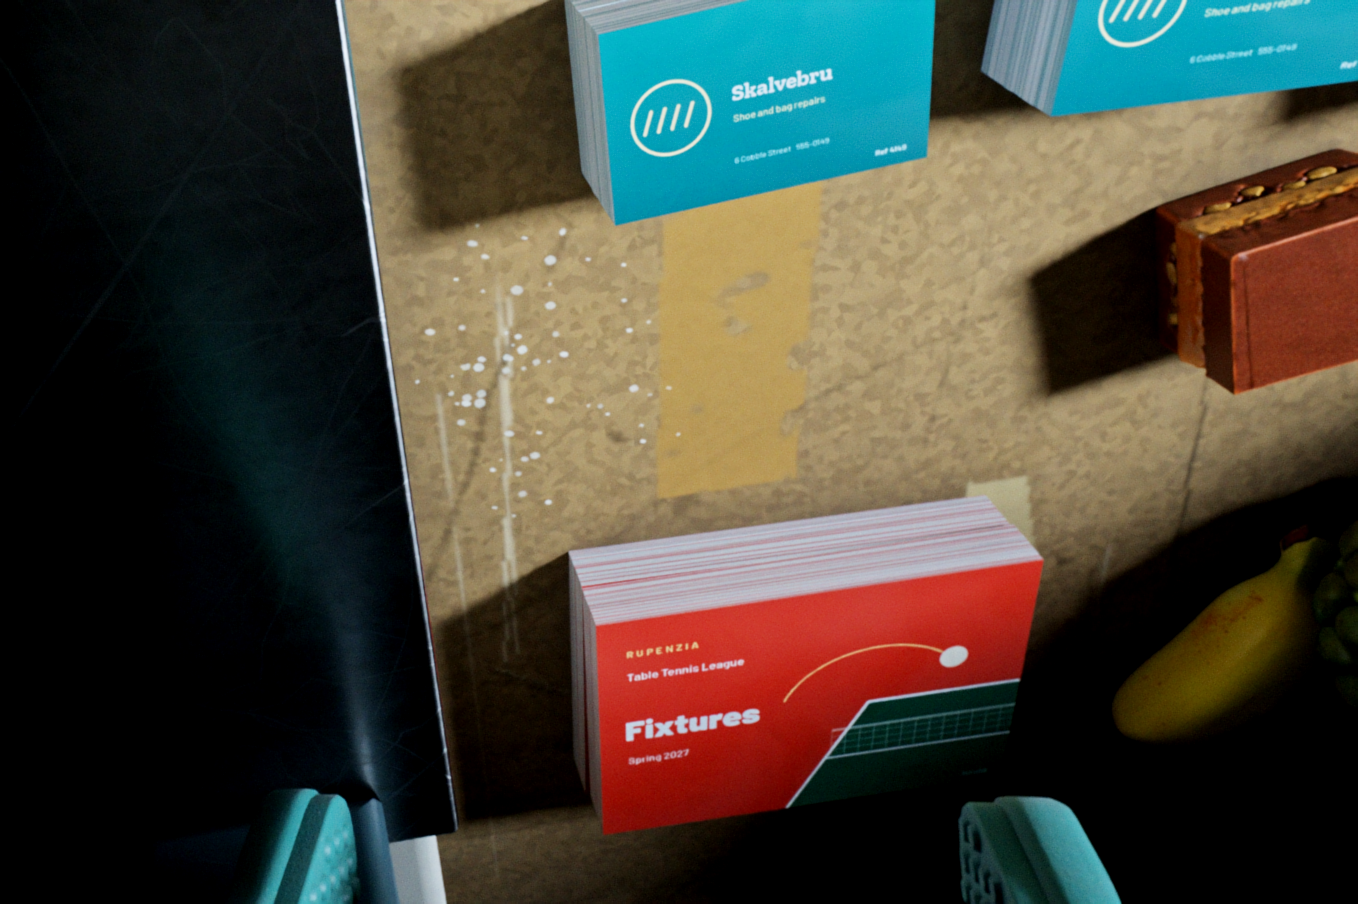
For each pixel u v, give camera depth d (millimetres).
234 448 174
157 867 204
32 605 185
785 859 563
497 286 409
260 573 186
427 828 216
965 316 428
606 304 415
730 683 455
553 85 376
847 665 454
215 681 196
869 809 550
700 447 447
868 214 406
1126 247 419
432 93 374
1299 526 485
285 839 162
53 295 161
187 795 208
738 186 357
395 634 194
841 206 404
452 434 436
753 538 462
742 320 422
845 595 438
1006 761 541
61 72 146
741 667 451
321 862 161
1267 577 482
